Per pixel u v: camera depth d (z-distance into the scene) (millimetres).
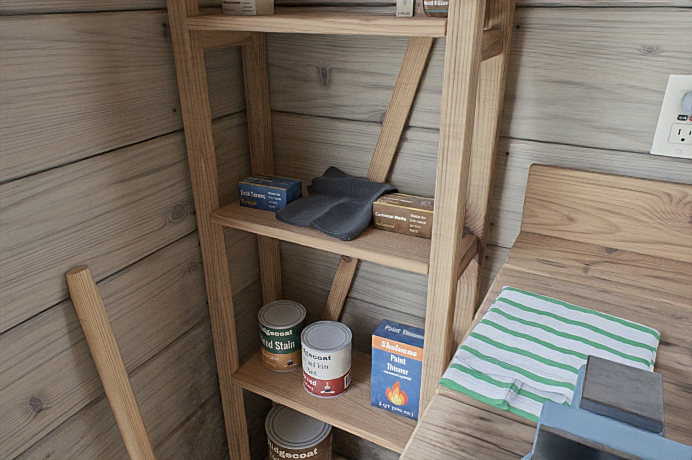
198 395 1158
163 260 981
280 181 994
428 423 499
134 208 895
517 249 833
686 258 783
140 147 881
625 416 383
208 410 1202
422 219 859
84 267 808
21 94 691
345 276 1153
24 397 781
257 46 1012
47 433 829
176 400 1095
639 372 420
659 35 728
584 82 796
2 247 708
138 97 858
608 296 702
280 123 1106
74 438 879
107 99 807
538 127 853
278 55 1044
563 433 330
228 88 1047
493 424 496
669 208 768
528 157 880
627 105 779
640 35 739
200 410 1175
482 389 533
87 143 791
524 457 446
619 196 796
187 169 989
